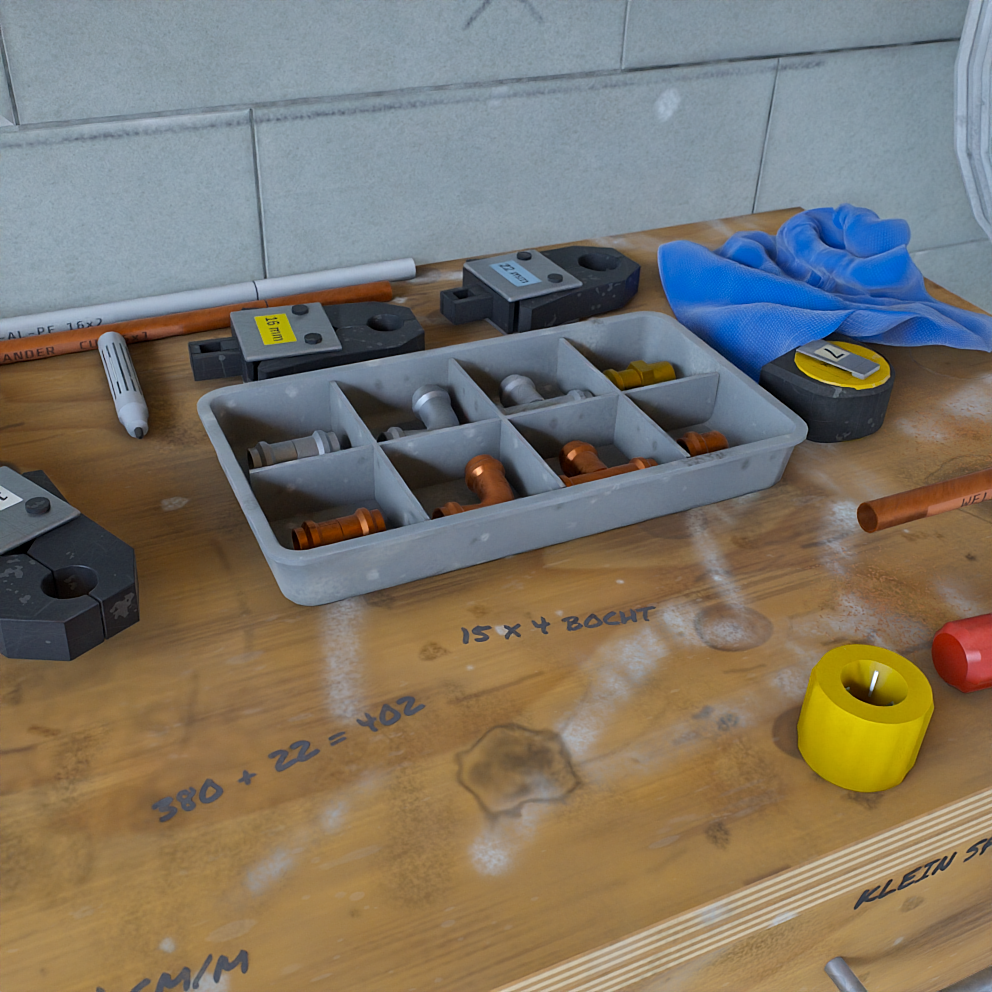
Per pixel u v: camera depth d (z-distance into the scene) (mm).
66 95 724
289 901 422
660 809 463
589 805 463
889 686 477
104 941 406
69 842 440
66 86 721
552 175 904
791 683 525
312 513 615
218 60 751
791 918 463
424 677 520
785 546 610
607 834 452
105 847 439
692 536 614
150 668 519
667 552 602
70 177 752
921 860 487
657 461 639
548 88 862
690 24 883
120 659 523
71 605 484
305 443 634
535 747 488
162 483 638
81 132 740
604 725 499
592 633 548
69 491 629
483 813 458
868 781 469
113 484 635
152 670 518
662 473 593
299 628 544
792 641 548
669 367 716
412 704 504
